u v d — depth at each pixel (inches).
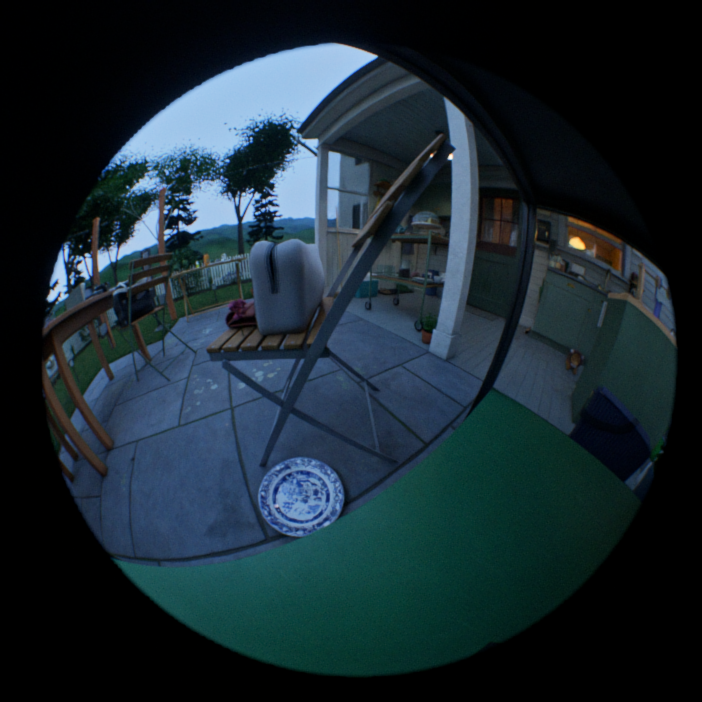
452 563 6.24
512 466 11.84
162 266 28.27
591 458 8.52
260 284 11.45
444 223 98.19
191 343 52.27
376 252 9.53
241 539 11.66
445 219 97.01
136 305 24.86
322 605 4.16
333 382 37.26
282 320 13.11
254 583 4.55
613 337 13.32
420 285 55.02
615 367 12.79
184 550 7.13
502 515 8.32
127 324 22.88
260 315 12.62
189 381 34.28
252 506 15.66
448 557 6.71
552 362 46.52
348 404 32.06
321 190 68.25
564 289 44.86
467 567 5.67
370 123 40.17
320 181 65.14
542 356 50.22
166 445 18.95
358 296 101.23
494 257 81.50
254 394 32.86
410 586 5.33
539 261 60.76
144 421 21.08
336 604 4.32
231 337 14.00
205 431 23.70
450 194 77.97
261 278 11.23
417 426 27.88
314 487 18.94
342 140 54.64
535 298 70.31
